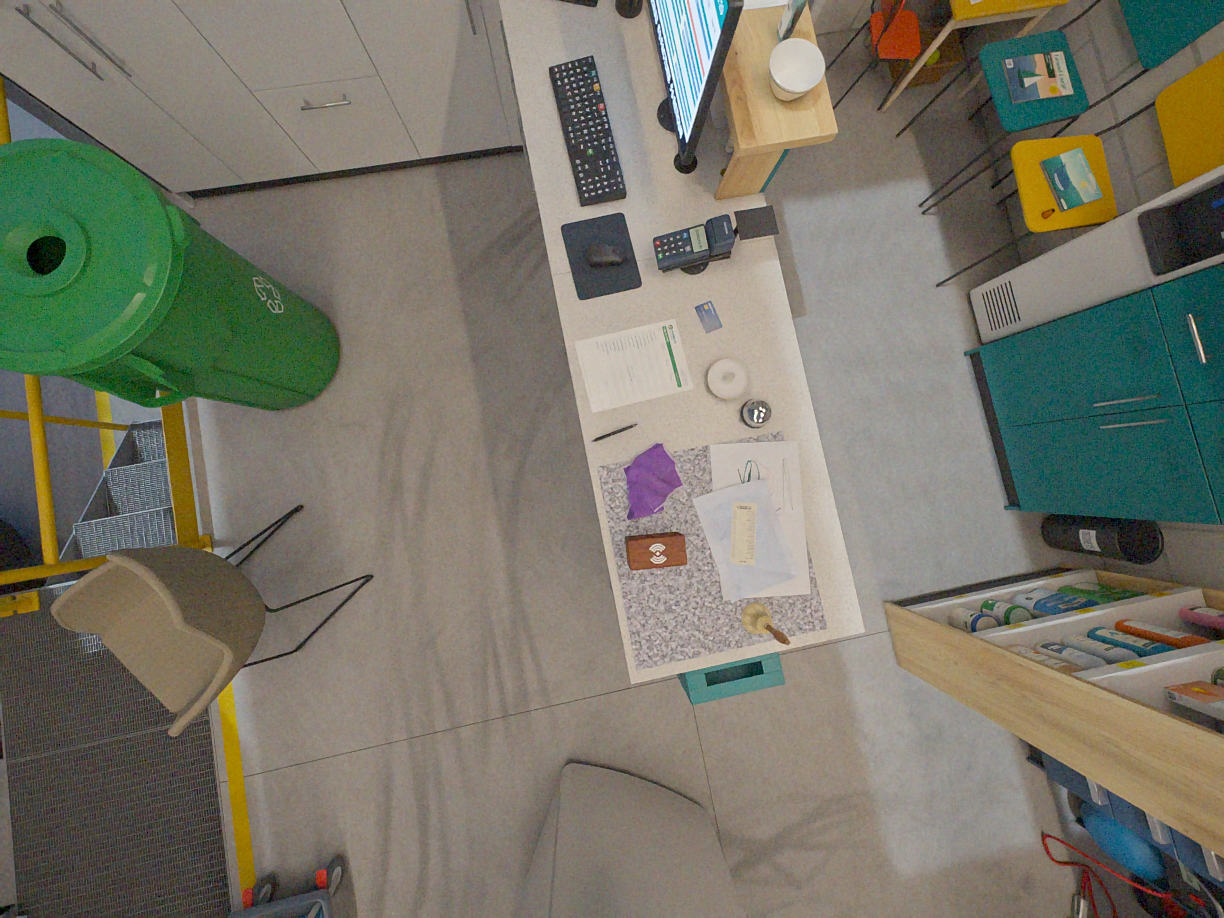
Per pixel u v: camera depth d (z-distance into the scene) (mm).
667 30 913
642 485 1039
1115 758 1154
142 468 2177
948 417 2067
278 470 1912
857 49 2199
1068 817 1943
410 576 1900
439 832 1824
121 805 1784
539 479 1958
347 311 1981
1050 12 1861
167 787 1793
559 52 1136
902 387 2069
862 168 2149
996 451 2055
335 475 1920
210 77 1464
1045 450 1800
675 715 1903
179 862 1773
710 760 1894
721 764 1895
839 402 2049
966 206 2157
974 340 2103
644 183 1117
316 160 1860
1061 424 1723
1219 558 1668
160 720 1812
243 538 1882
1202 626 1564
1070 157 1683
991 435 2064
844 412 2046
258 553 1880
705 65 770
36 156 1117
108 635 1418
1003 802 1935
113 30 1293
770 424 1081
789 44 897
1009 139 2097
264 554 1881
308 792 1814
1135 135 1675
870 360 2072
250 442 1916
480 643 1891
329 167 1908
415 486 1932
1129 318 1464
